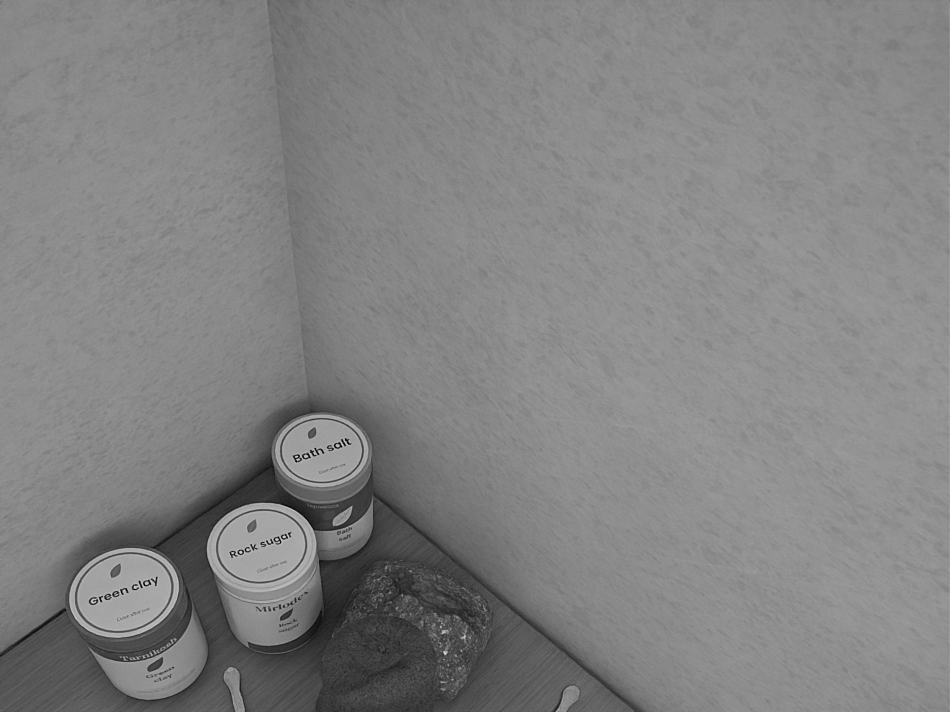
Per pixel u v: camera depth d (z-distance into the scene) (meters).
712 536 0.741
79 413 0.851
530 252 0.684
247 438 1.078
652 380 0.677
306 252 0.910
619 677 1.005
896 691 0.705
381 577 0.967
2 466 0.823
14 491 0.854
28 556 0.928
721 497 0.704
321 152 0.791
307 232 0.886
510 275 0.716
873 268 0.504
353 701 0.707
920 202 0.466
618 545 0.843
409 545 1.080
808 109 0.476
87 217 0.722
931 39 0.425
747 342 0.595
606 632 0.961
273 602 0.887
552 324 0.716
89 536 0.979
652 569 0.829
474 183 0.681
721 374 0.627
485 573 1.077
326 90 0.735
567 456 0.811
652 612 0.874
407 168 0.724
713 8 0.480
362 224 0.813
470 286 0.759
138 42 0.662
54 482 0.886
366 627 0.746
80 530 0.961
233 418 1.033
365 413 1.037
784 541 0.687
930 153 0.450
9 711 0.944
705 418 0.663
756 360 0.599
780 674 0.795
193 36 0.692
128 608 0.846
